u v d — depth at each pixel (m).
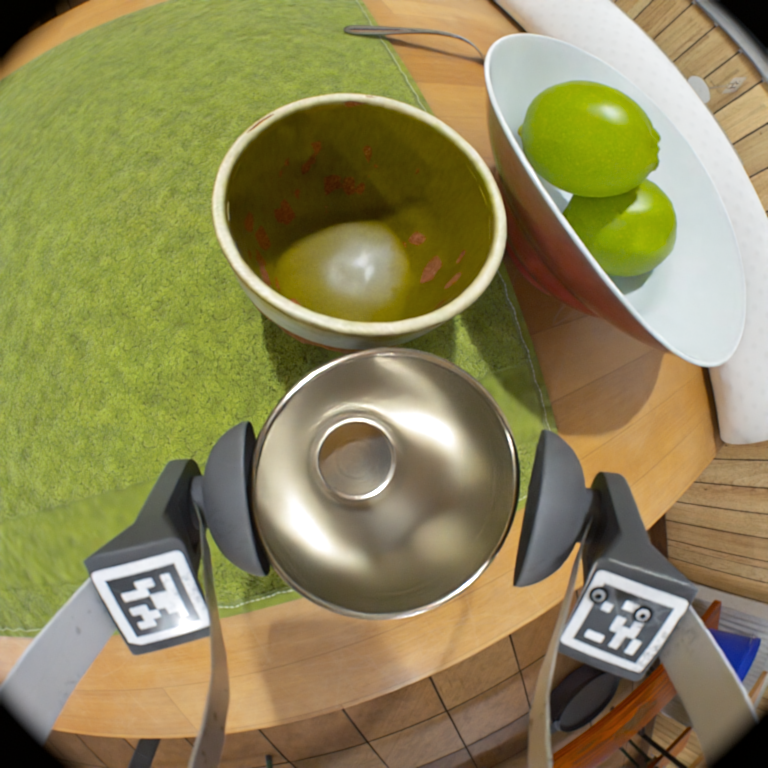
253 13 0.168
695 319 0.138
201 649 0.127
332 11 0.185
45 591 0.103
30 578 0.102
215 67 0.156
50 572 0.107
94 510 0.120
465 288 0.098
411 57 0.198
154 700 0.112
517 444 0.173
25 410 0.114
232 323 0.147
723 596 0.711
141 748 0.281
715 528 0.807
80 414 0.124
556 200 0.190
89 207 0.132
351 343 0.094
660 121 0.136
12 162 0.114
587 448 0.190
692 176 0.142
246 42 0.164
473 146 0.196
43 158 0.122
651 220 0.132
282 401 0.076
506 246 0.186
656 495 0.204
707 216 0.143
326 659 0.141
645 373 0.211
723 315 0.129
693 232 0.152
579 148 0.112
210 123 0.153
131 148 0.140
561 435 0.186
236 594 0.133
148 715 0.109
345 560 0.099
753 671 0.457
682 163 0.143
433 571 0.092
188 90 0.151
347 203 0.143
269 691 0.131
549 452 0.067
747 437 0.192
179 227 0.144
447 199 0.121
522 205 0.106
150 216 0.141
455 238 0.124
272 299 0.078
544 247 0.112
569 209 0.164
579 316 0.199
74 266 0.128
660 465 0.207
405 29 0.185
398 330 0.085
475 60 0.215
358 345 0.096
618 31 0.164
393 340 0.094
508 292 0.182
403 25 0.204
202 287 0.145
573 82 0.105
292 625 0.140
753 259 0.163
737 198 0.159
